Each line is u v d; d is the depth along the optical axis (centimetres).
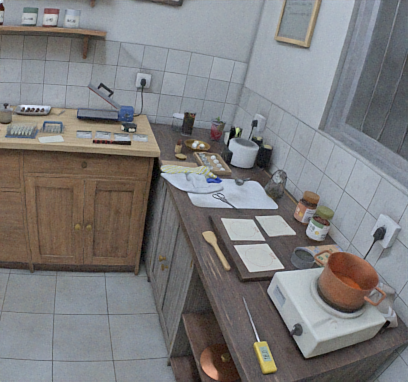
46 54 168.8
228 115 223.7
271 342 75.8
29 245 164.7
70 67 177.5
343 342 72.8
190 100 210.7
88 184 157.7
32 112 164.8
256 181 162.2
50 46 167.2
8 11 148.2
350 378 87.3
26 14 142.2
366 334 75.6
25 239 162.5
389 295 95.2
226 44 198.0
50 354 132.3
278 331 79.6
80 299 168.5
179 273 132.3
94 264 184.0
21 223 156.8
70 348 138.9
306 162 147.8
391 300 95.0
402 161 105.4
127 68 188.5
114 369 135.6
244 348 72.9
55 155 145.0
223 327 79.1
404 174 101.6
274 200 147.6
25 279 168.7
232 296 88.5
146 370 139.5
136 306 174.8
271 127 178.7
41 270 178.8
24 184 147.8
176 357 140.9
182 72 199.5
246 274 95.5
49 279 174.6
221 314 81.7
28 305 153.5
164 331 151.0
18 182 145.5
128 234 180.6
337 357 73.7
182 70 198.8
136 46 183.0
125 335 155.3
